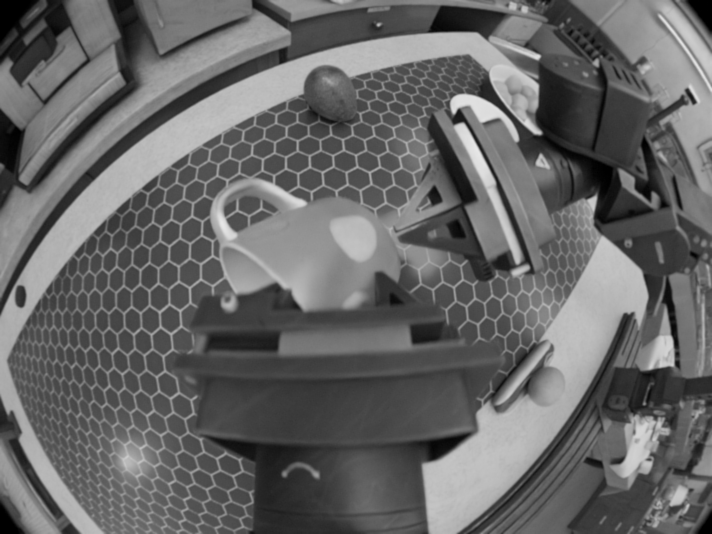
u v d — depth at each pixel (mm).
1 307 216
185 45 356
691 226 69
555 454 324
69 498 147
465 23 1020
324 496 51
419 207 377
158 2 183
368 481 56
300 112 371
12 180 197
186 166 325
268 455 64
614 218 118
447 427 61
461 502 314
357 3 476
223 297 90
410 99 416
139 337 275
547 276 406
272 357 75
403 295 126
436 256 369
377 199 367
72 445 197
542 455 346
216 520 242
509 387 332
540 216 133
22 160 170
